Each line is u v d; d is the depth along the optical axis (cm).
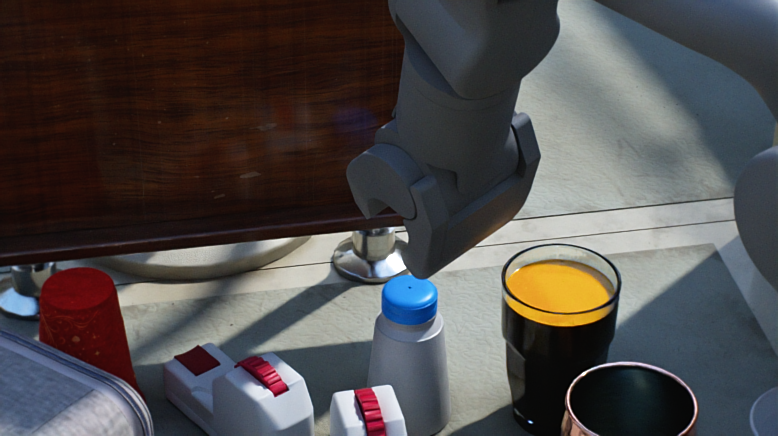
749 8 84.7
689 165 168.0
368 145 141.3
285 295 152.4
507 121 108.9
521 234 159.7
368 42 136.5
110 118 135.9
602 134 171.8
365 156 114.8
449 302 152.0
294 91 137.5
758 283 154.7
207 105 136.8
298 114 138.7
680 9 86.6
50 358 124.0
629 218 161.7
